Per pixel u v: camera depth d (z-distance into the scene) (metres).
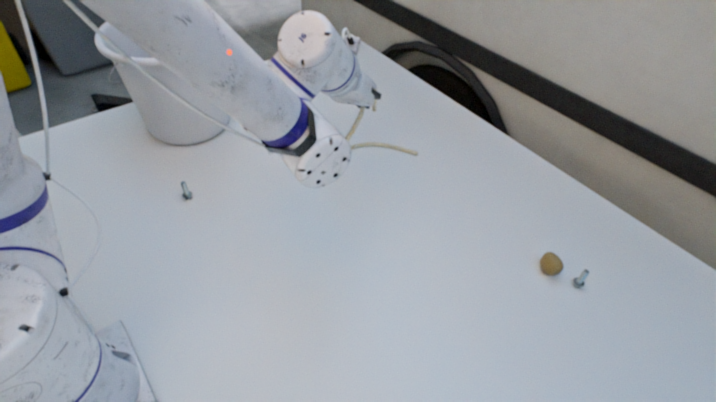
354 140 1.239
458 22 1.573
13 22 2.940
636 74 1.195
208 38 0.479
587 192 1.135
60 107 2.650
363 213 1.049
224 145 1.198
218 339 0.816
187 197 1.044
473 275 0.941
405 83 1.459
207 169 1.130
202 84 0.516
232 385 0.760
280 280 0.910
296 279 0.913
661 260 0.993
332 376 0.778
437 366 0.799
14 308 0.526
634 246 1.017
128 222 0.998
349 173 1.144
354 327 0.845
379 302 0.885
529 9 1.346
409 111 1.349
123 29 0.441
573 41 1.286
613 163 1.359
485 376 0.791
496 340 0.840
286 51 0.723
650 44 1.137
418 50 1.763
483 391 0.772
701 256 1.280
